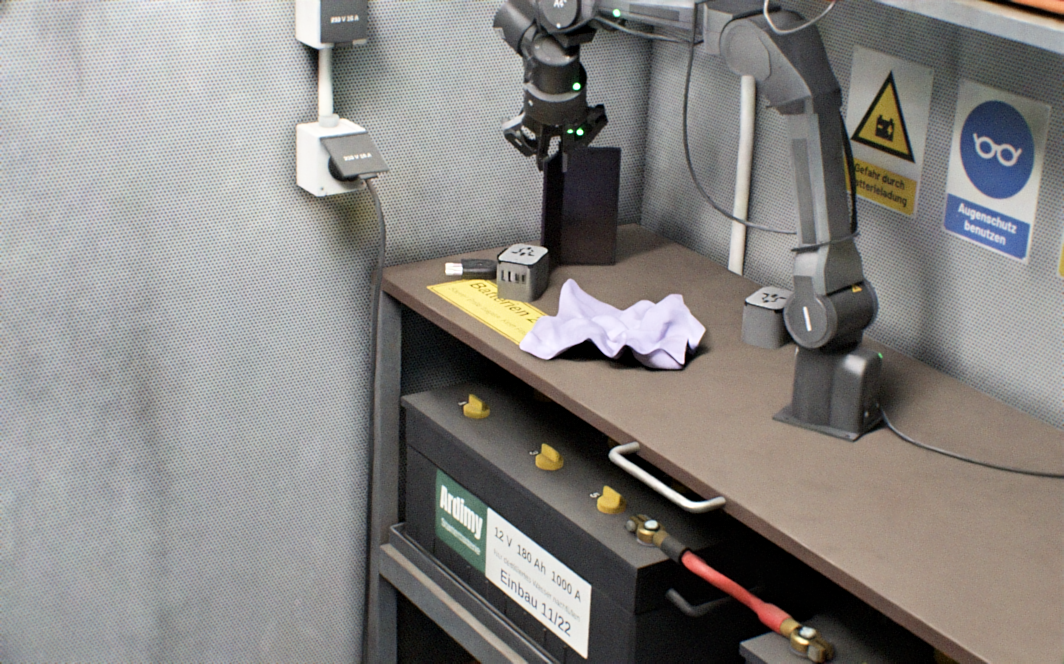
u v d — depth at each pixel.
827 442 1.901
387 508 2.432
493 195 2.406
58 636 2.261
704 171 2.424
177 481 2.282
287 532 2.402
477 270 2.295
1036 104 1.931
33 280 2.086
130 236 2.135
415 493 2.393
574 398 1.979
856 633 1.871
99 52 2.040
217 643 2.399
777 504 1.765
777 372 2.068
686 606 2.013
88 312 2.138
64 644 2.270
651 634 2.034
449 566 2.342
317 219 2.269
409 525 2.423
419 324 2.409
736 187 2.343
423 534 2.394
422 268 2.335
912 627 1.587
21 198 2.046
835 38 2.171
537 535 2.150
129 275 2.151
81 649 2.286
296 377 2.329
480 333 2.140
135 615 2.314
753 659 1.830
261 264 2.246
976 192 2.024
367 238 2.319
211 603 2.373
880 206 2.156
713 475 1.818
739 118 2.345
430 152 2.329
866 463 1.858
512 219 2.437
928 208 2.091
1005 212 1.994
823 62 1.870
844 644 1.850
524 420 2.318
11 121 2.010
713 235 2.432
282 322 2.290
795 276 1.884
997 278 2.021
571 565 2.098
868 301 1.910
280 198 2.230
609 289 2.293
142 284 2.165
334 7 2.114
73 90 2.037
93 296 2.134
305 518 2.411
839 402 1.912
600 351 2.104
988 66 1.979
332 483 2.417
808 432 1.922
